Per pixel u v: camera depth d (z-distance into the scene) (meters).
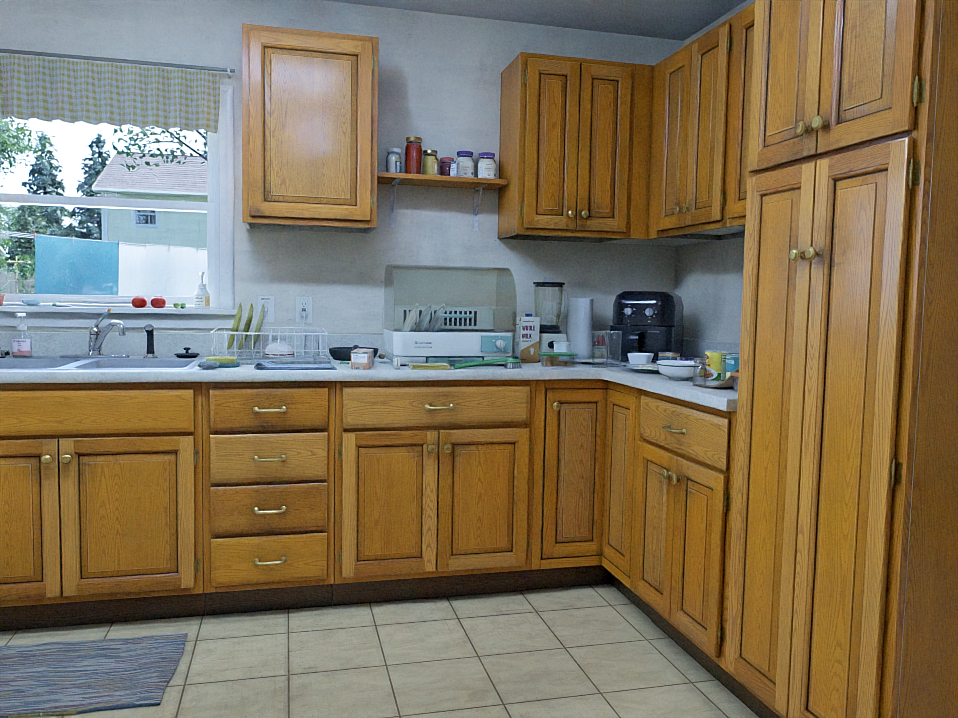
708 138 2.830
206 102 3.088
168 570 2.660
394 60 3.324
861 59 1.659
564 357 3.158
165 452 2.631
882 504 1.598
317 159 2.965
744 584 2.100
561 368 2.990
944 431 1.580
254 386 2.695
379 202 3.355
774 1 1.957
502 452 2.917
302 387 2.735
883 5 1.598
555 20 3.412
